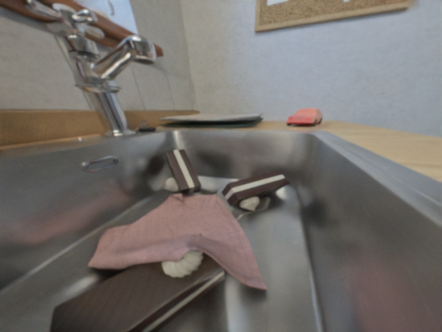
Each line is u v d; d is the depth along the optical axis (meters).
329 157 0.172
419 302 0.057
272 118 0.677
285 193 0.331
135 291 0.123
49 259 0.187
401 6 0.418
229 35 0.560
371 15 0.449
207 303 0.143
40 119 0.253
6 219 0.152
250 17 0.520
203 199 0.300
